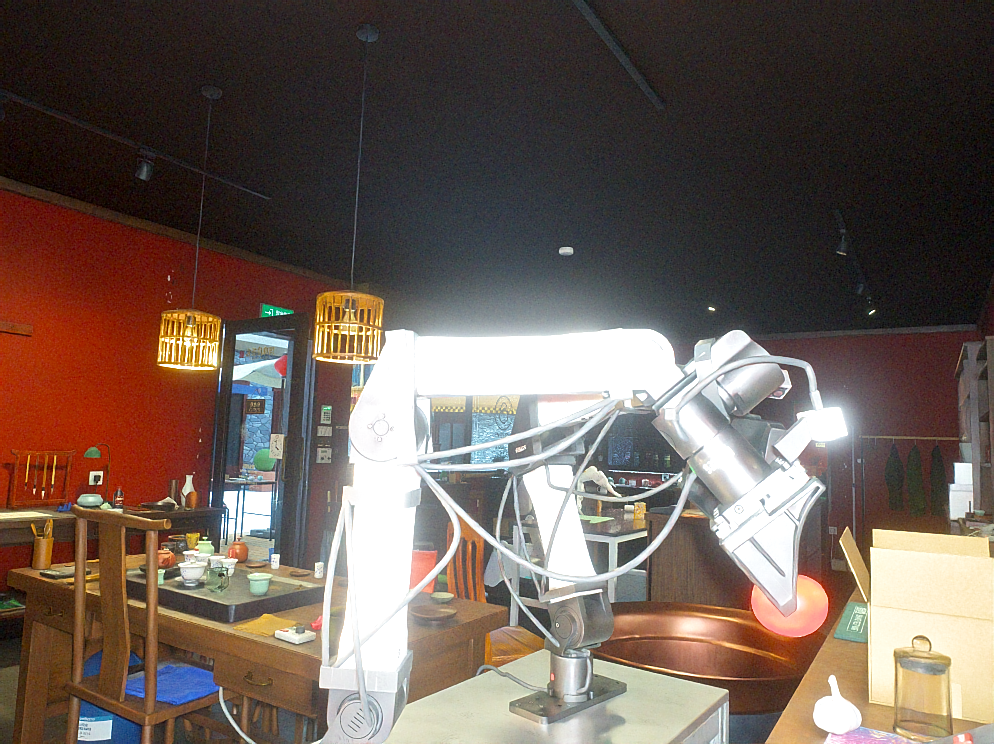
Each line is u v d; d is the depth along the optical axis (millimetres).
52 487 4234
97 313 4592
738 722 1524
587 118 3113
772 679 1481
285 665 1814
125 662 2108
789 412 8349
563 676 978
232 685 1956
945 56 2515
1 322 4092
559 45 2550
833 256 5119
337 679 628
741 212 4257
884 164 3472
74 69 2839
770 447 765
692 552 3953
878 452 7803
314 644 1869
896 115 2968
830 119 3029
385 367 651
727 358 654
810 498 587
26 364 4218
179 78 2886
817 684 1148
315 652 1799
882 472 7760
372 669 631
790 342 8430
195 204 4488
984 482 4519
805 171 3600
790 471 606
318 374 6251
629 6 2307
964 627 1023
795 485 671
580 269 5785
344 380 6528
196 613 2127
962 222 4272
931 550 1282
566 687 975
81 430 4486
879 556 1066
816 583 621
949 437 7194
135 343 4809
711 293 6392
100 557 2171
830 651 1345
